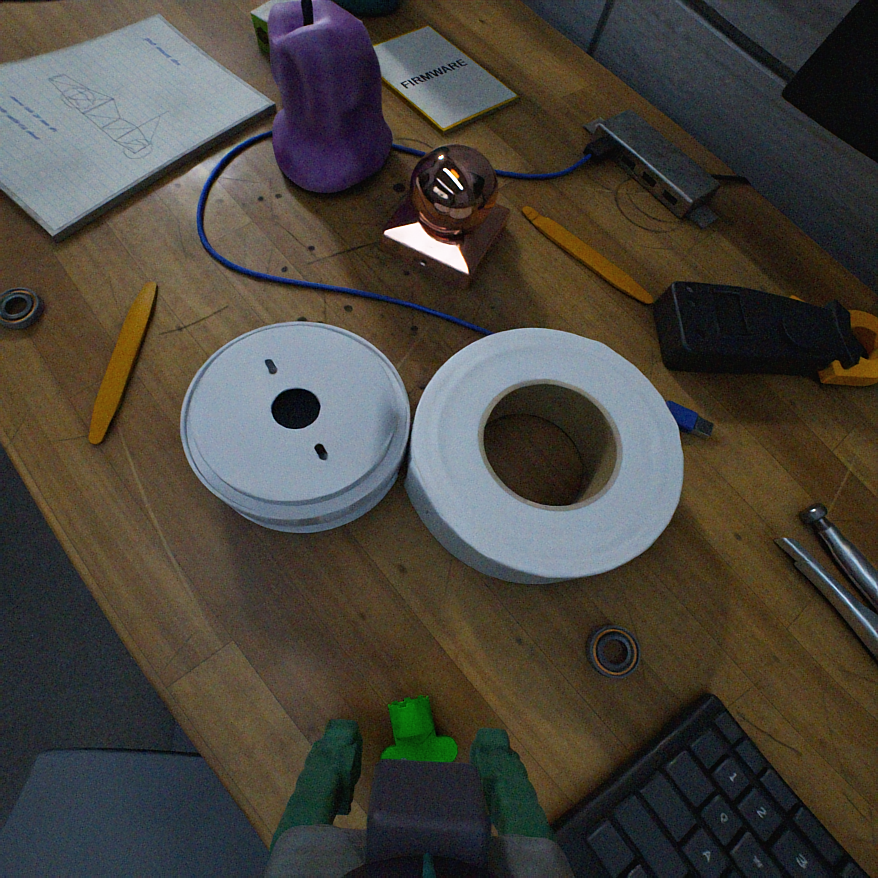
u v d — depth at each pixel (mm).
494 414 346
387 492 337
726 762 283
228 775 277
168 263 380
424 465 292
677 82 500
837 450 385
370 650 307
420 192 349
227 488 286
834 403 399
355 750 240
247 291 379
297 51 314
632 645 315
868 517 369
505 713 302
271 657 300
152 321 363
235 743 283
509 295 401
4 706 891
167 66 439
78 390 341
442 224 359
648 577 338
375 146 399
